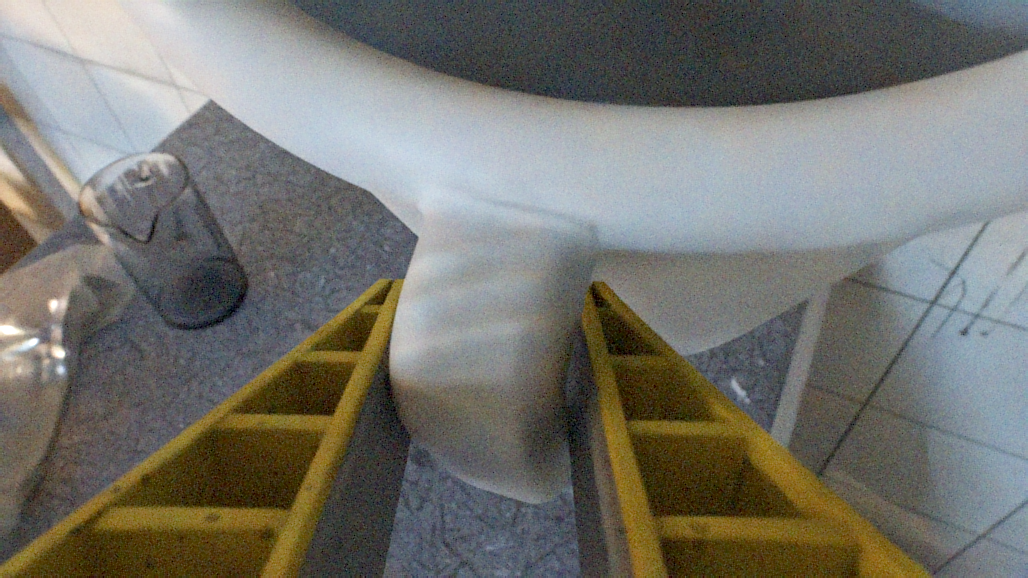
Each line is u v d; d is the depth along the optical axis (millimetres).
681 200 65
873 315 737
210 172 739
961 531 947
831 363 821
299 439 63
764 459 60
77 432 554
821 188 63
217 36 76
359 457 62
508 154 67
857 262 114
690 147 64
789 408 524
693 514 66
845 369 817
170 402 565
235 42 75
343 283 629
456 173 69
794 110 65
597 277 109
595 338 79
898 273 684
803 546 50
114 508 53
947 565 1023
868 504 1001
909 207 63
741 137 64
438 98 70
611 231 68
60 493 523
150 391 573
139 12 82
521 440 70
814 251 93
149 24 82
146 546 52
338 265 643
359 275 634
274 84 74
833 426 906
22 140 1334
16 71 1223
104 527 51
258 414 69
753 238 66
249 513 52
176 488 59
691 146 64
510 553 469
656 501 65
